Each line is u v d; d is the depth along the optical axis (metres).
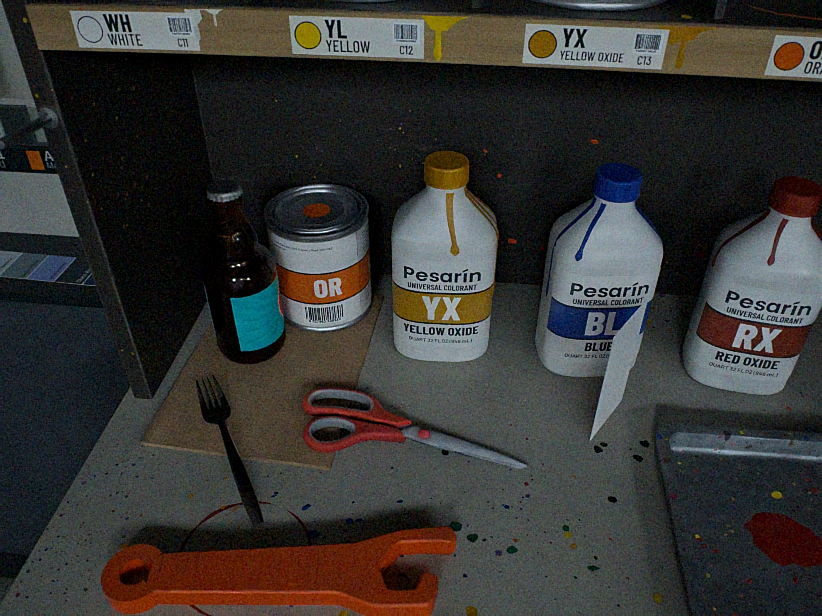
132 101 0.606
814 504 0.586
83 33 0.463
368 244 0.745
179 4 0.451
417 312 0.689
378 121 0.732
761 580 0.532
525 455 0.634
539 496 0.599
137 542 0.564
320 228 0.694
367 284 0.765
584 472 0.619
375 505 0.593
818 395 0.691
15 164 0.785
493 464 0.627
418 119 0.725
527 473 0.619
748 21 0.422
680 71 0.433
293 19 0.441
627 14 0.431
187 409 0.673
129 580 0.538
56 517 0.582
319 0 0.455
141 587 0.513
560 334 0.679
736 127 0.689
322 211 0.726
